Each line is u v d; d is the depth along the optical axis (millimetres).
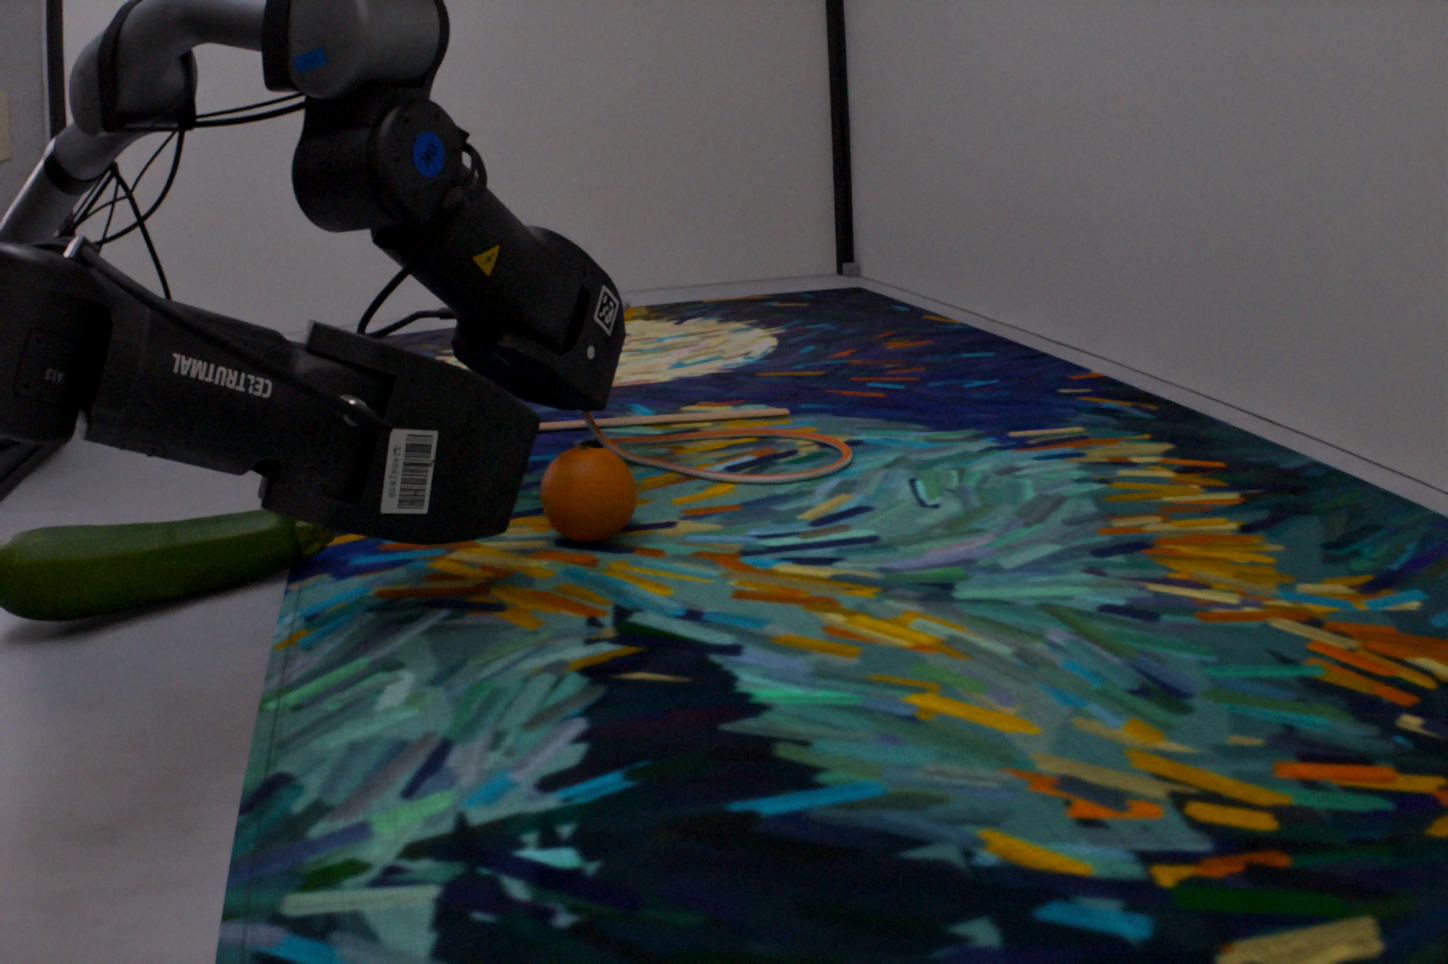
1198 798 337
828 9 1419
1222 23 726
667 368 996
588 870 325
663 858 330
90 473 782
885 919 297
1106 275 949
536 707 425
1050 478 658
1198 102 777
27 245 380
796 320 1198
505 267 599
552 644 477
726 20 1394
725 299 1359
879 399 856
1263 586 490
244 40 533
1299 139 677
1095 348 986
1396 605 456
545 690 438
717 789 367
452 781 374
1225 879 295
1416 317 602
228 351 328
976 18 1084
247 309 1327
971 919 293
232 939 285
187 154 1243
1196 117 783
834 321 1183
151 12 547
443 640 484
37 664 460
